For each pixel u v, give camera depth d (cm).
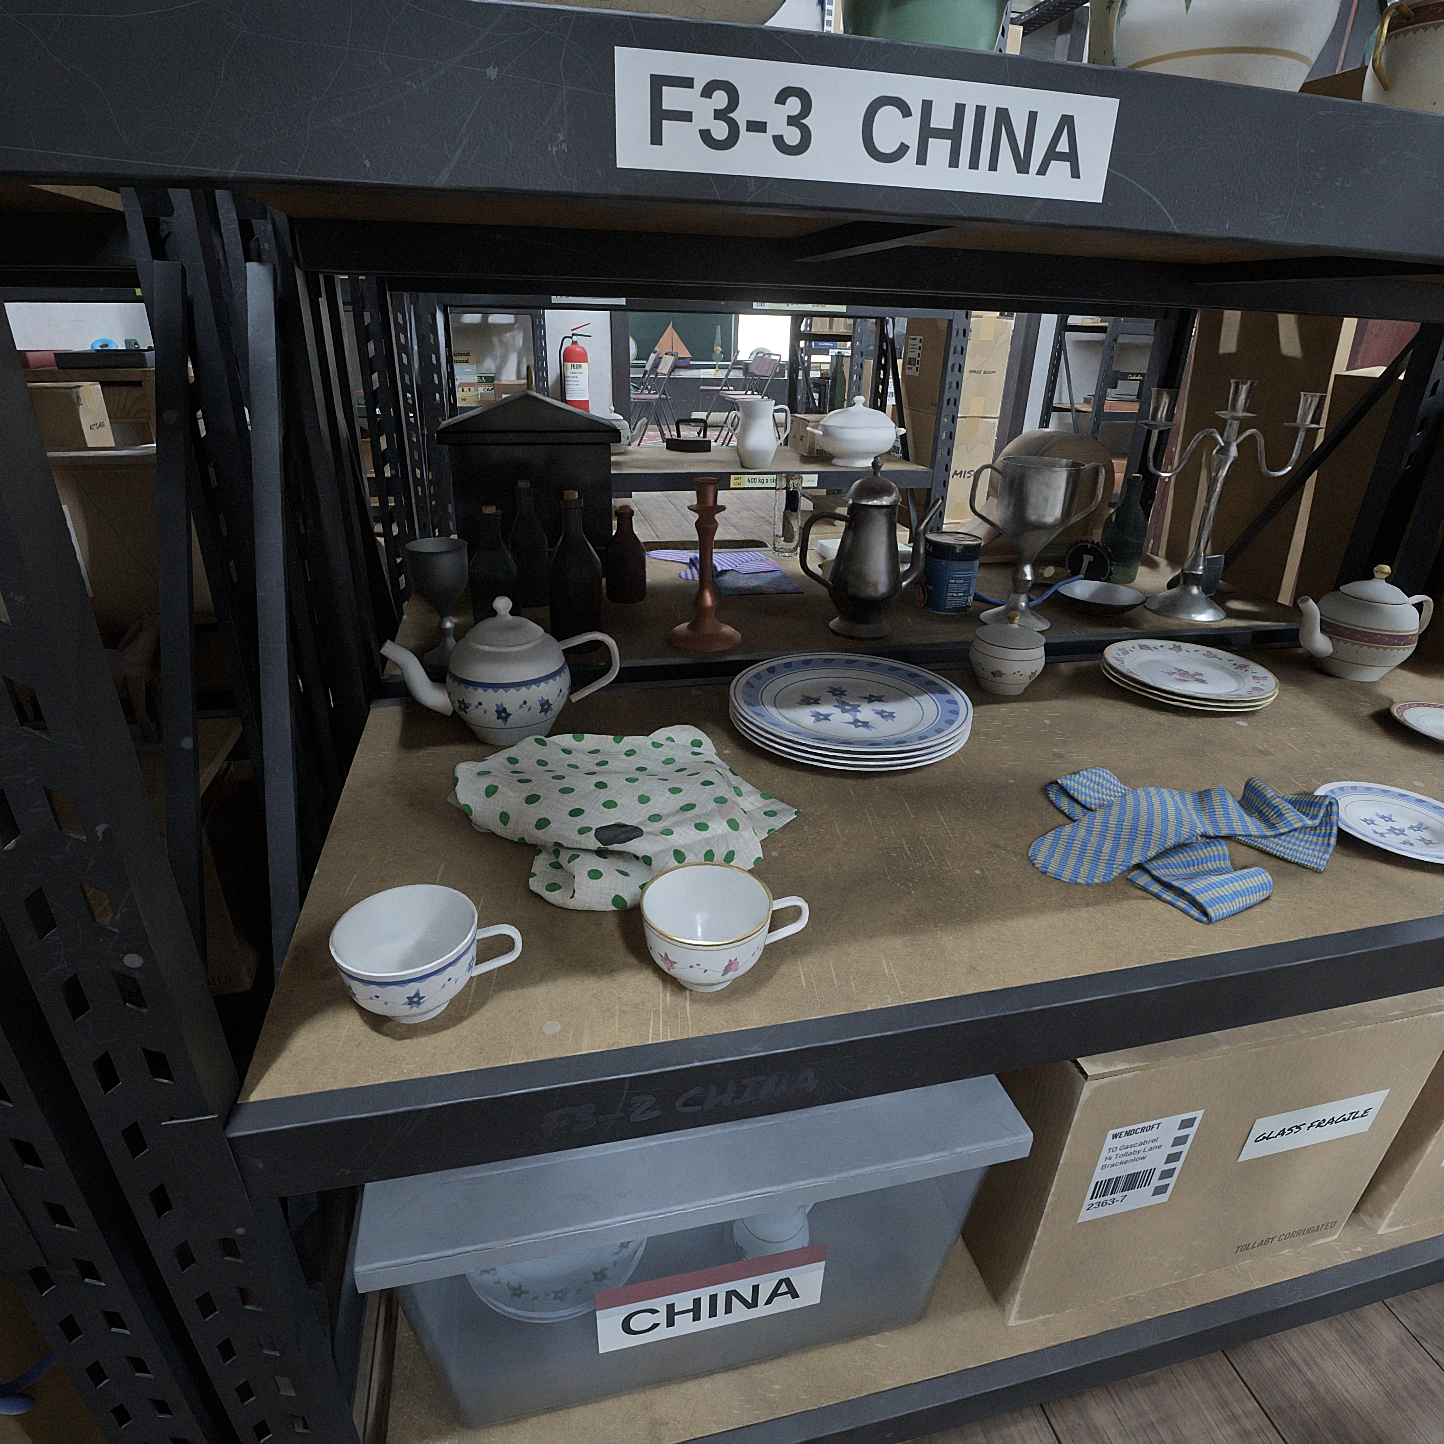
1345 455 137.1
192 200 70.9
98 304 368.5
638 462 267.9
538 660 83.8
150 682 84.1
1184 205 34.7
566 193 29.8
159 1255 47.2
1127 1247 81.5
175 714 68.0
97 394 253.6
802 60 29.6
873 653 115.2
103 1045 40.5
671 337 901.3
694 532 446.6
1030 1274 79.5
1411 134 35.5
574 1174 64.4
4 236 70.0
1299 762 88.2
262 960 128.5
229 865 119.6
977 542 127.5
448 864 68.1
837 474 262.5
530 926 61.4
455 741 87.9
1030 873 68.9
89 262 72.2
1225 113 33.5
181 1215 46.2
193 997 42.8
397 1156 48.0
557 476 136.0
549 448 133.9
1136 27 40.0
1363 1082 78.1
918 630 124.2
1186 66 39.1
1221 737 93.4
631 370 925.2
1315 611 106.8
